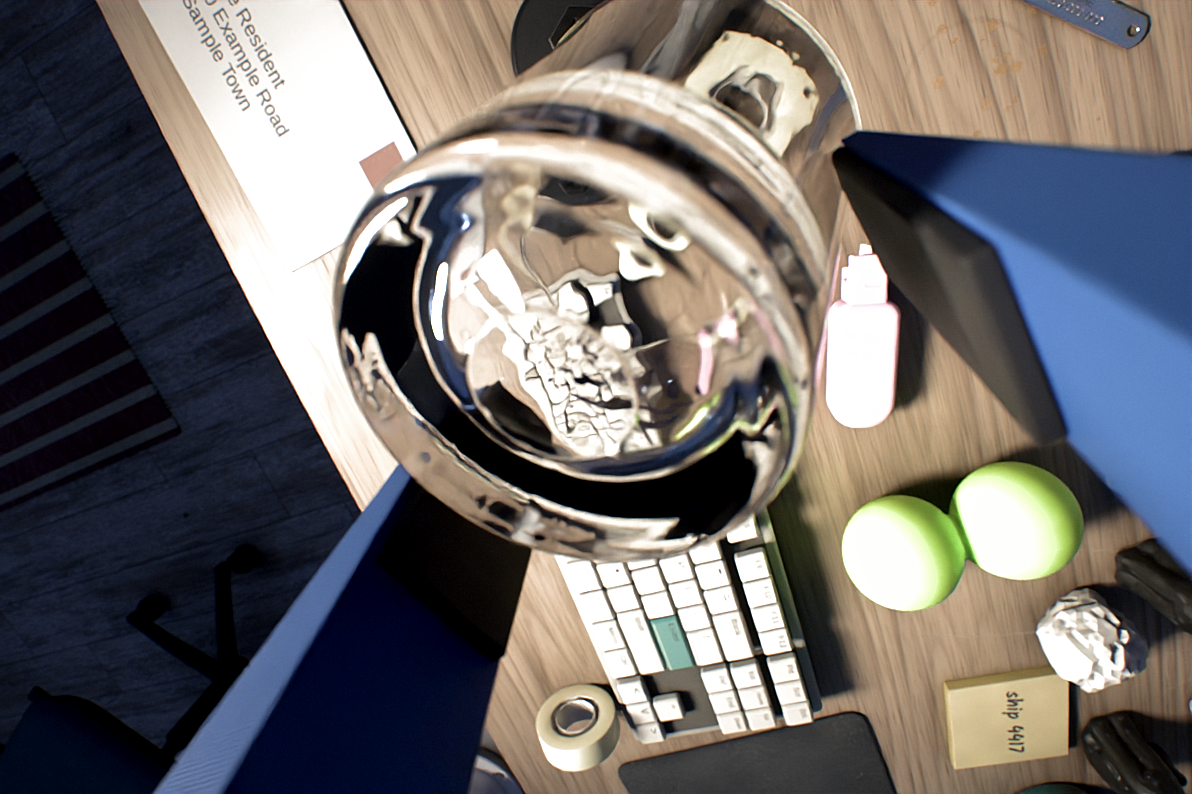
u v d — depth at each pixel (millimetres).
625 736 436
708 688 376
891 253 52
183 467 1324
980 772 410
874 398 313
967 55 276
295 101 318
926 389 329
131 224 1153
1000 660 378
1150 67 267
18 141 1126
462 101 311
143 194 1130
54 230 1172
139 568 1442
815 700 382
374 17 302
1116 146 280
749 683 370
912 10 273
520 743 451
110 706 1632
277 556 1370
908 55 279
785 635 354
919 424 335
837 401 316
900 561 299
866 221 56
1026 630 369
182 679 1552
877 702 400
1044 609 363
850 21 278
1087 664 324
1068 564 351
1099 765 373
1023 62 274
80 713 946
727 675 371
